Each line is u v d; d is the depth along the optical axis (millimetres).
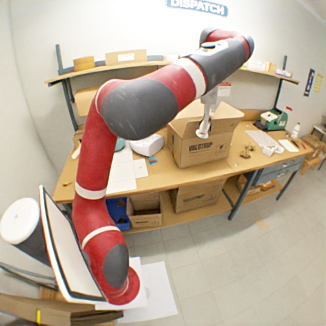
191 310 823
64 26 730
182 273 1107
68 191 787
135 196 1329
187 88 235
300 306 603
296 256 1036
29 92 923
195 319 754
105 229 370
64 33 764
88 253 304
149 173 931
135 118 211
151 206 1439
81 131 1169
